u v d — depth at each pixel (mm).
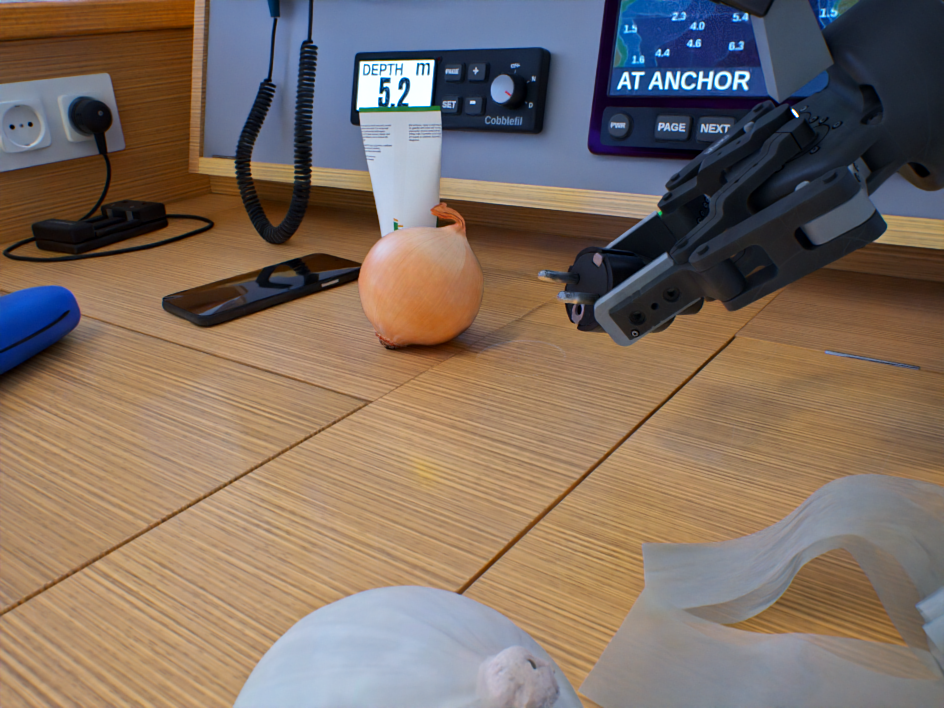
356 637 170
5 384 513
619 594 298
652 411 429
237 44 850
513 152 664
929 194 494
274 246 784
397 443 412
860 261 607
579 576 309
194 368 518
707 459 380
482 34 672
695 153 564
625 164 608
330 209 919
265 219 797
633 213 602
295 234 822
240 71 851
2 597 318
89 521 364
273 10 794
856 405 420
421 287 484
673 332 525
